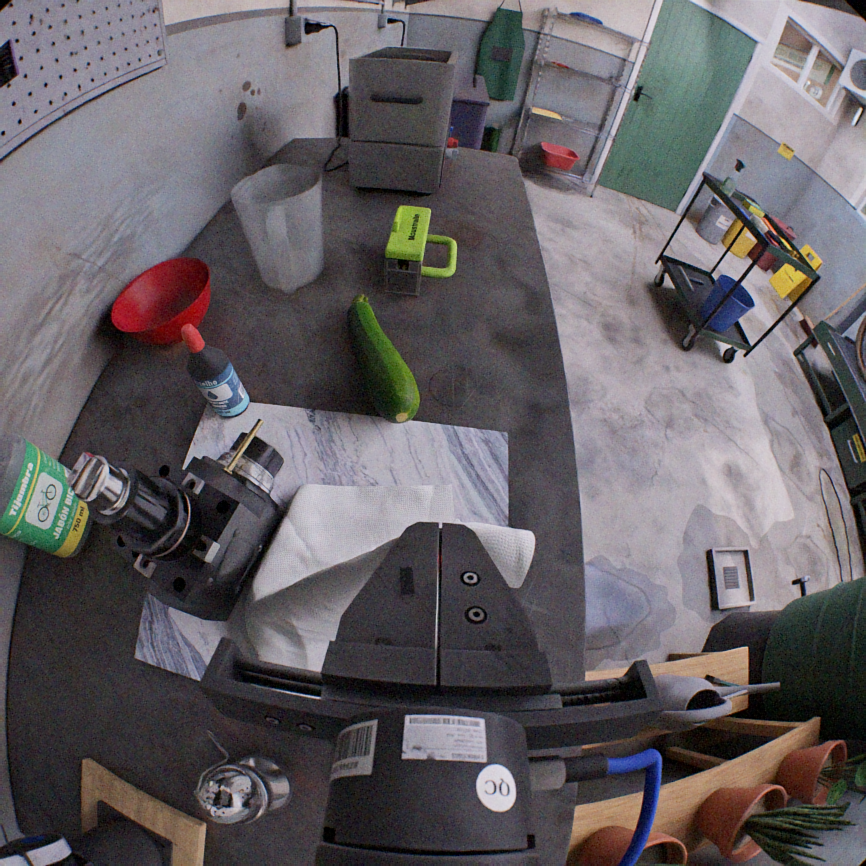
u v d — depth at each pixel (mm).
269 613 243
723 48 1301
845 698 405
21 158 164
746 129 1873
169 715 235
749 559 1227
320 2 605
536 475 387
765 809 275
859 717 338
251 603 269
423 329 470
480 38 1833
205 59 368
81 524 285
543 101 2253
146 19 192
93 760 186
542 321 502
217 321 450
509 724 81
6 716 173
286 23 520
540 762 81
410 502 356
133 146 328
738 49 1237
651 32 1446
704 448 1516
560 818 222
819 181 1834
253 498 276
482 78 1320
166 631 270
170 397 388
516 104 2318
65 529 261
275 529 330
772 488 1453
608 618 1129
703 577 1215
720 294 1565
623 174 2704
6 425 248
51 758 168
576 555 349
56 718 196
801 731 418
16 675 201
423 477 371
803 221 2216
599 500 1340
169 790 196
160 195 428
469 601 130
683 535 1297
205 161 508
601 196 2735
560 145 2589
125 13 154
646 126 2228
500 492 371
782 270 2454
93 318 368
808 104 1296
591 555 1235
